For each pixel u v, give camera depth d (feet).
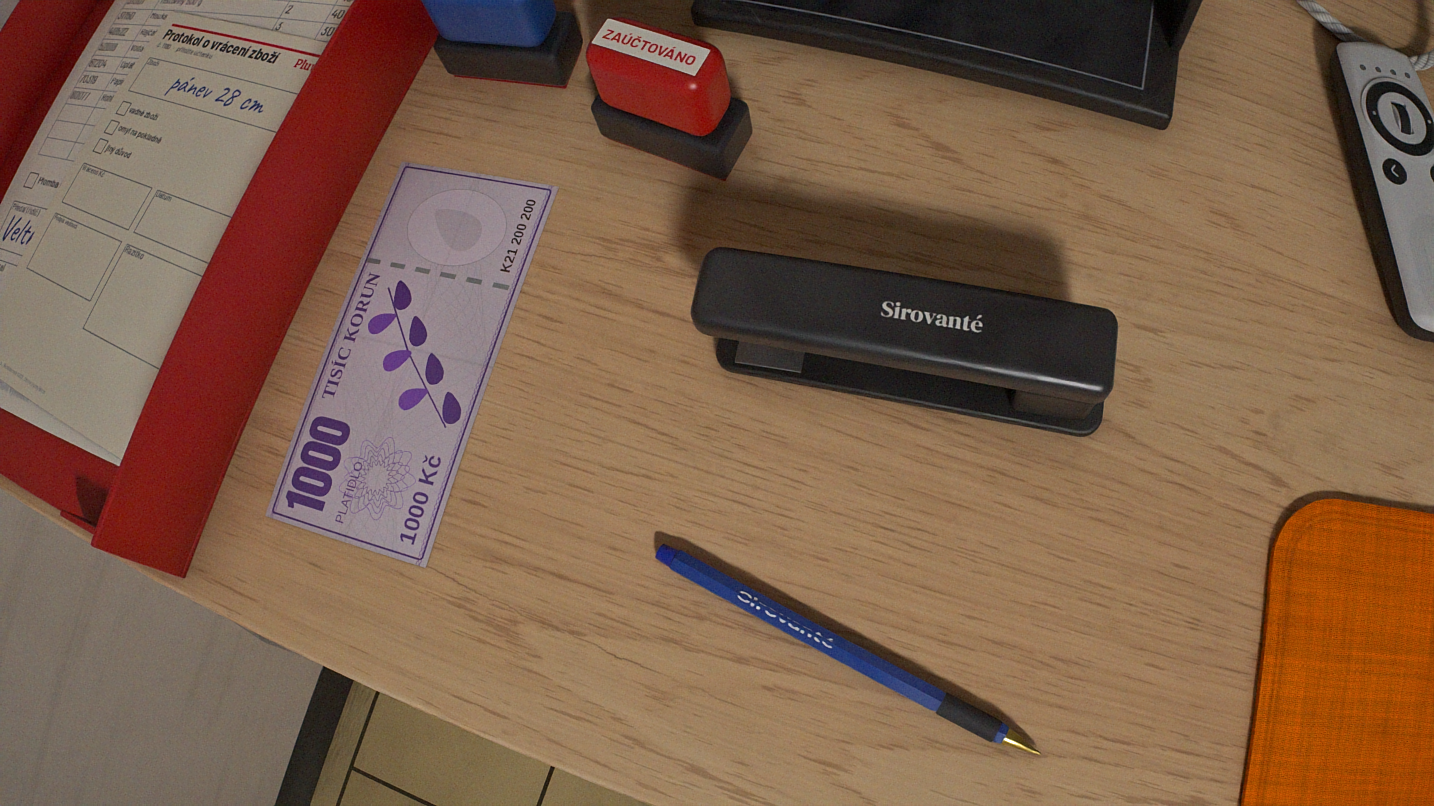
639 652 1.178
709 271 1.137
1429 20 1.305
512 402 1.285
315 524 1.267
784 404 1.243
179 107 1.487
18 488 1.348
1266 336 1.196
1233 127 1.283
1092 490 1.170
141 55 1.543
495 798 3.542
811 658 1.154
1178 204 1.259
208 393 1.225
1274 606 1.092
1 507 1.879
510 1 1.238
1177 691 1.092
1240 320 1.206
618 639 1.185
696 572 1.172
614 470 1.244
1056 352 1.078
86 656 2.262
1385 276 1.176
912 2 1.328
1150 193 1.268
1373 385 1.160
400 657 1.208
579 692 1.172
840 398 1.237
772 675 1.154
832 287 1.119
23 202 1.497
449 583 1.227
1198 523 1.143
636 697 1.164
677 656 1.172
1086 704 1.102
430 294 1.342
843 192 1.315
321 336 1.346
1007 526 1.170
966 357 1.086
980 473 1.192
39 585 2.048
